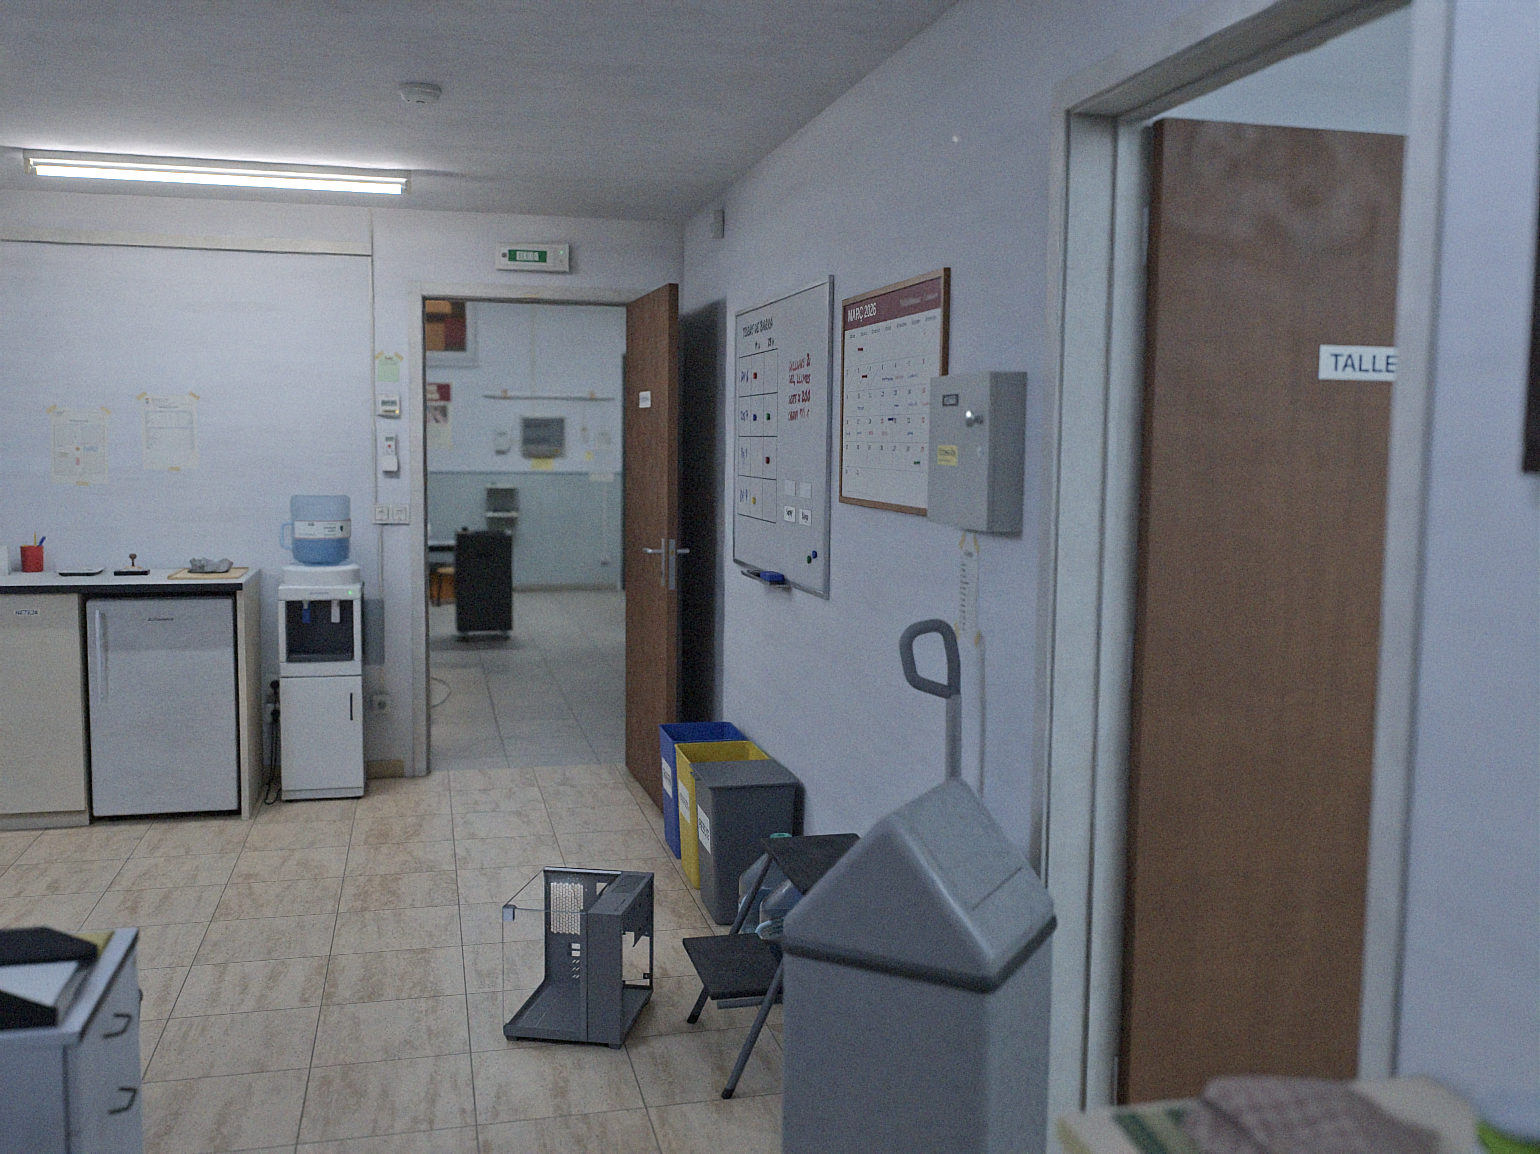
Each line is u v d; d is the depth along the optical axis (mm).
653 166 4792
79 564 5583
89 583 5067
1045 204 2557
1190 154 2464
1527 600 1451
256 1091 3101
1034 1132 2417
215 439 5664
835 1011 2294
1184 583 2538
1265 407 2546
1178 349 2493
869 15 3060
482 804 5537
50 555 5555
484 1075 3191
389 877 4610
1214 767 2588
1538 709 1438
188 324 5600
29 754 5058
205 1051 3298
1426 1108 1509
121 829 5129
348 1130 2932
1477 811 1523
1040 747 2575
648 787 5677
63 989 2071
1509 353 1471
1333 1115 1417
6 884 4492
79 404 5530
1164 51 2120
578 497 13159
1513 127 1462
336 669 5514
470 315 12791
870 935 2254
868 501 3538
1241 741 2597
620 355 13133
